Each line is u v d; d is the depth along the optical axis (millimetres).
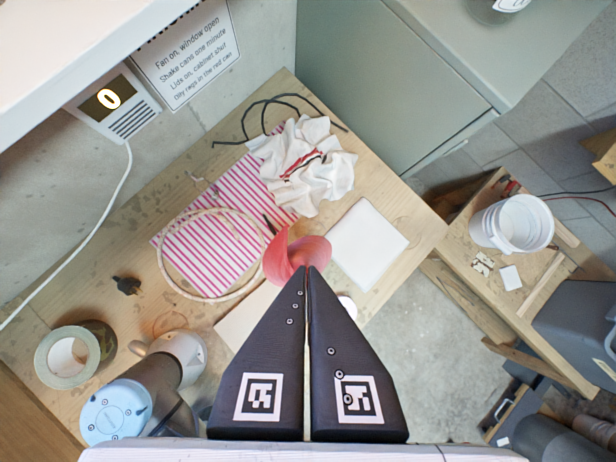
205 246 556
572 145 822
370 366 111
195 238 556
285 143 562
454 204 1410
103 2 152
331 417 93
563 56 684
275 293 540
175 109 465
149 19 161
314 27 510
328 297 154
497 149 1027
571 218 1012
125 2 153
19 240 427
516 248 830
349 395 99
